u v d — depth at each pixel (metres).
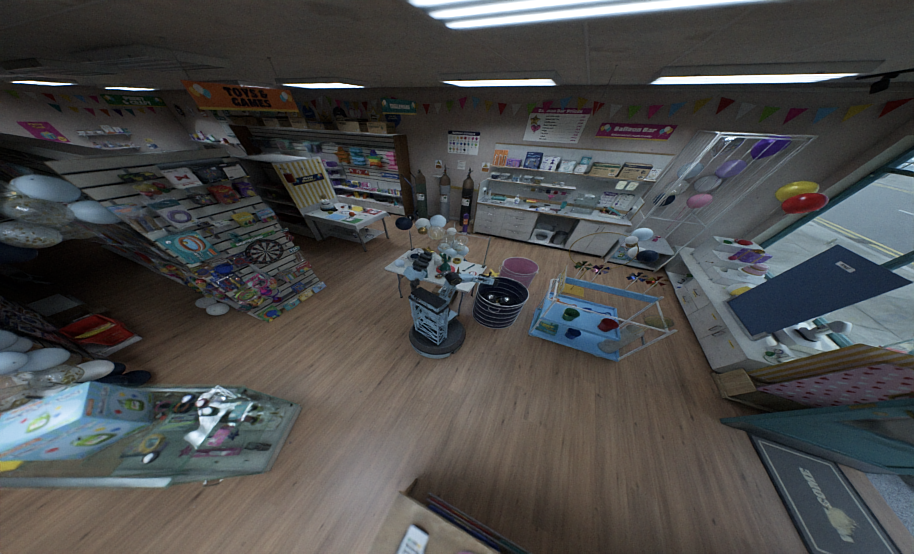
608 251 4.093
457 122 3.863
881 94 2.212
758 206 3.166
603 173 3.428
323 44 1.500
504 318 2.517
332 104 4.501
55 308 2.645
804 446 1.713
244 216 2.017
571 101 3.113
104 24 1.246
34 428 0.898
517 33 1.198
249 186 1.963
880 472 1.598
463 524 1.051
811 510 1.496
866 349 1.485
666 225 3.789
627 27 1.078
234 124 5.580
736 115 2.651
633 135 3.118
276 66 2.316
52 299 2.695
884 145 2.355
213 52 1.806
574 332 2.485
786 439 1.735
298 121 4.770
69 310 2.594
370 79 3.037
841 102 2.327
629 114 2.943
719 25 1.026
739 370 2.065
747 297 2.386
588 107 3.092
